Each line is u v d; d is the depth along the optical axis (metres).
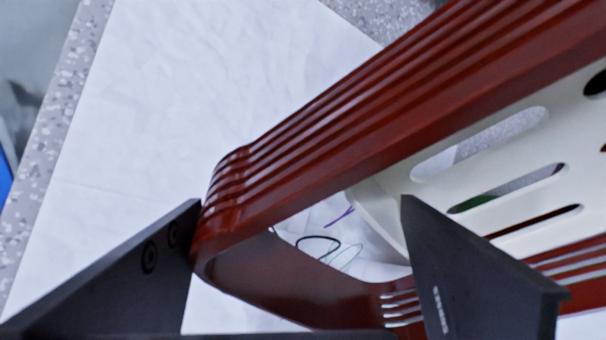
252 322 0.232
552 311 0.051
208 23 0.199
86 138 0.171
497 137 0.386
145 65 0.182
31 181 0.161
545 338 0.052
